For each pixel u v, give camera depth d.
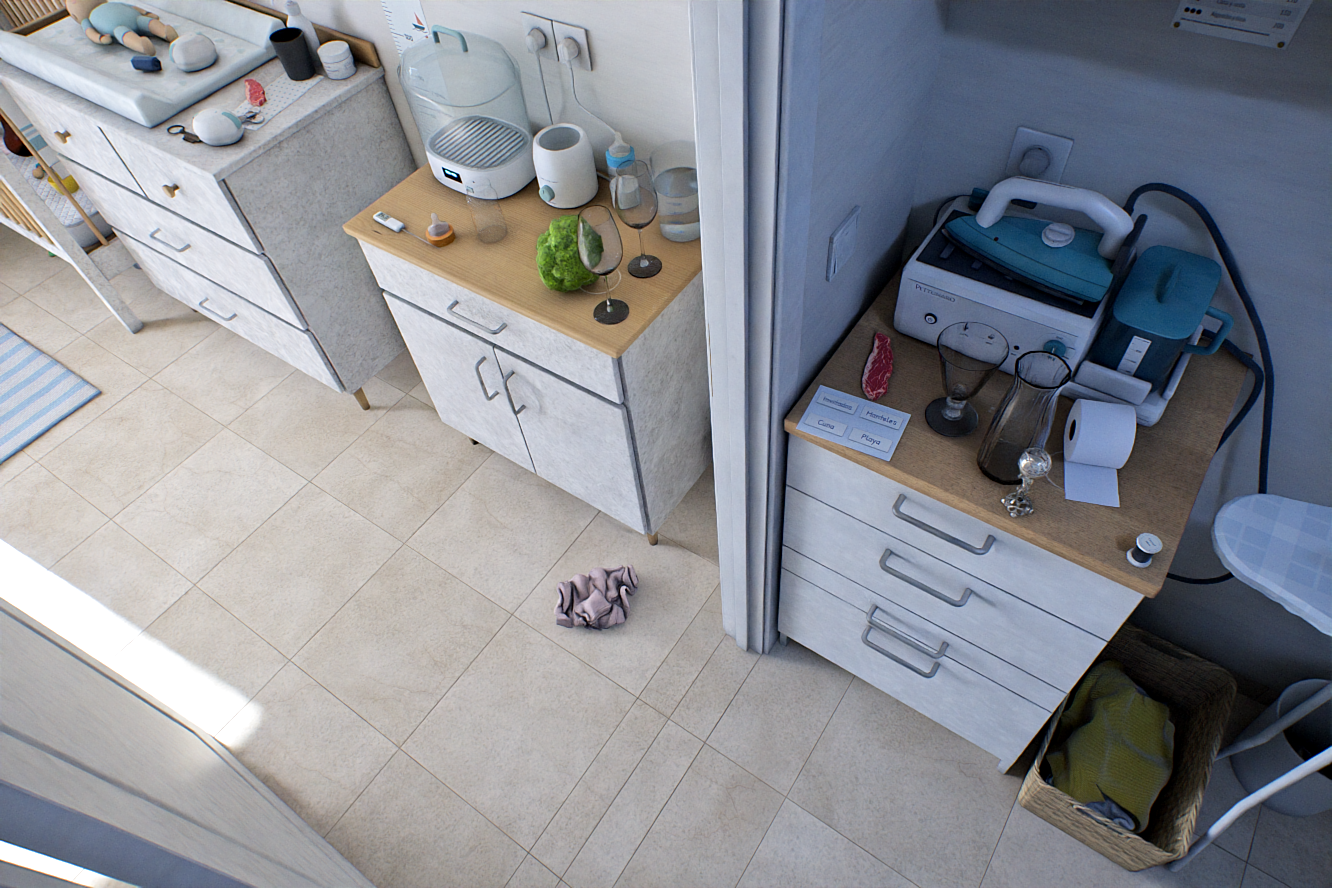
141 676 2.137
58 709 0.981
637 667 2.036
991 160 1.350
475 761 1.931
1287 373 1.315
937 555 1.361
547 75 1.807
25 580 2.348
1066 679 1.392
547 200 1.802
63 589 2.319
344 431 2.588
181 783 1.144
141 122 2.019
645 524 2.076
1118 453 1.164
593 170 1.803
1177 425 1.250
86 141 2.241
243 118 1.995
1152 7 1.085
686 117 1.659
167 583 2.301
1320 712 1.723
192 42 2.066
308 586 2.257
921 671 1.597
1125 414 1.167
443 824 1.853
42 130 2.392
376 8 1.991
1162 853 1.532
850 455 1.284
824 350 1.424
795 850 1.762
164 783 1.053
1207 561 1.674
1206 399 1.275
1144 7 1.090
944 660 1.585
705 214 1.082
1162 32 1.098
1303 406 1.337
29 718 0.838
